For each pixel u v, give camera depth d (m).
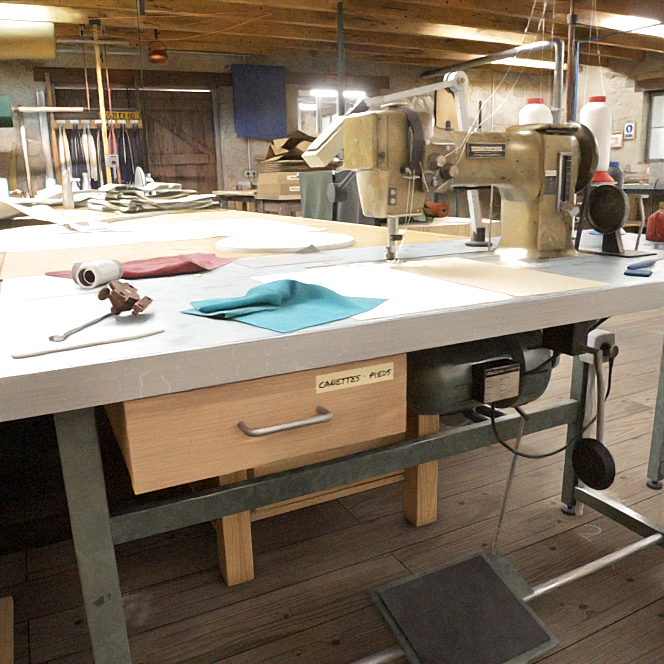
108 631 0.681
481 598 1.254
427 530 1.715
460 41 8.360
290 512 1.829
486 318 0.736
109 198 3.501
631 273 0.915
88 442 0.626
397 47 8.047
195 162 8.467
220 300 0.755
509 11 6.379
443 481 1.989
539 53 9.009
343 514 1.810
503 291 0.806
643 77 9.134
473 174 1.039
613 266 1.012
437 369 1.140
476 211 1.319
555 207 1.114
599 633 1.297
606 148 1.288
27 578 1.534
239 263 1.152
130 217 2.683
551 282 0.871
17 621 1.377
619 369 3.055
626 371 3.021
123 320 0.705
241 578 1.506
